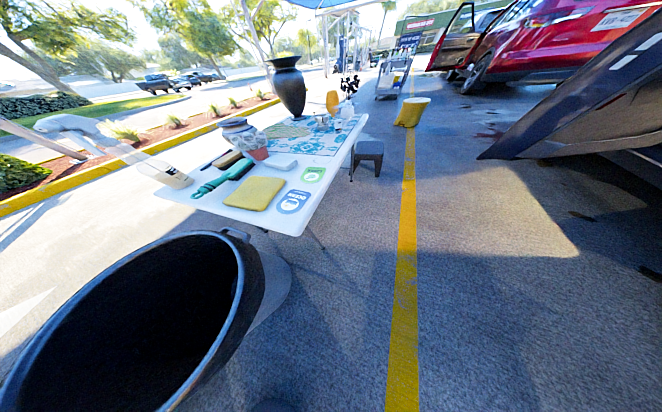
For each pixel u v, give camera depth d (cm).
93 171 195.2
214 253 62.3
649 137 60.3
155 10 1266.9
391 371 52.5
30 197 163.4
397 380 50.9
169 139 256.8
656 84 44.2
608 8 161.0
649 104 51.6
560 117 57.5
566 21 176.9
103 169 202.0
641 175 76.5
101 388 29.5
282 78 61.4
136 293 44.3
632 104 50.7
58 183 175.7
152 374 34.0
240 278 34.0
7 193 173.8
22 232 131.0
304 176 40.7
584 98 51.8
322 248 85.8
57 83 935.7
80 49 2845.0
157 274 48.9
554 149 62.1
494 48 241.0
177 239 46.3
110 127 254.8
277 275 58.8
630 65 43.7
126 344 37.7
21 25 755.0
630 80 44.6
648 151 78.4
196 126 316.9
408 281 72.1
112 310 39.3
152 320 45.0
